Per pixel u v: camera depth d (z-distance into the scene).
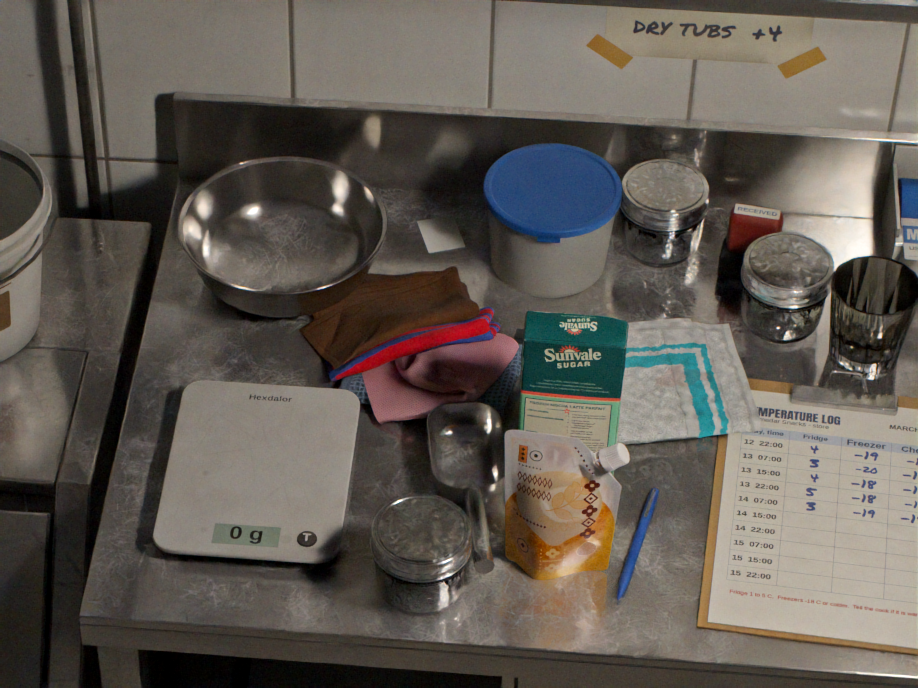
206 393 2.388
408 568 2.164
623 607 2.227
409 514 2.197
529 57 2.481
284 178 2.535
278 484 2.309
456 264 2.522
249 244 2.537
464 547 2.172
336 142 2.561
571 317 2.209
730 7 2.093
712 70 2.466
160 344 2.459
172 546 2.264
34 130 2.625
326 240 2.534
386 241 2.547
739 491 2.307
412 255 2.532
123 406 2.513
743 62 2.454
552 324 2.204
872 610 2.211
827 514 2.285
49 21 2.516
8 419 2.427
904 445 2.339
